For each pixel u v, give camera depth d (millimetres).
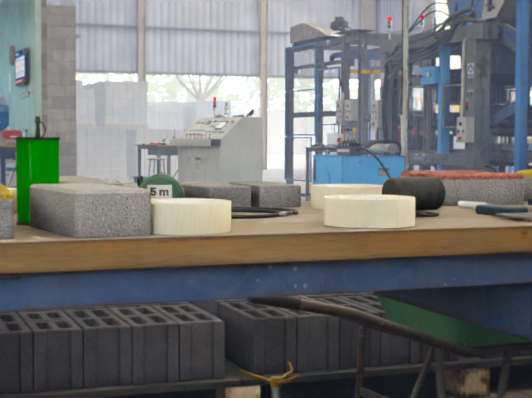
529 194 2158
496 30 12473
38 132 1550
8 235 1320
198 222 1391
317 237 1438
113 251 1337
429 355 3227
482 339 2851
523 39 11847
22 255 1296
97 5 28514
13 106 15754
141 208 1367
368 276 1507
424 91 13766
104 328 3394
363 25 31129
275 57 30436
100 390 3363
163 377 3468
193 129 15744
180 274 1406
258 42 30228
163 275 1398
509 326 1681
